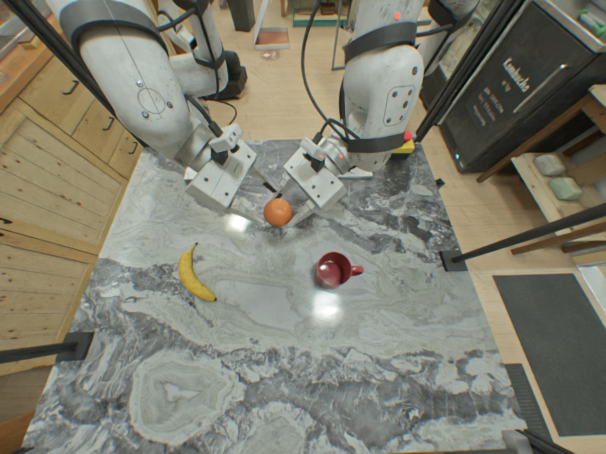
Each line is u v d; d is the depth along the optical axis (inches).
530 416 40.25
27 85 36.93
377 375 17.06
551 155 50.56
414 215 23.57
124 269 20.77
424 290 20.00
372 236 22.43
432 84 73.94
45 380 42.53
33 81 37.78
